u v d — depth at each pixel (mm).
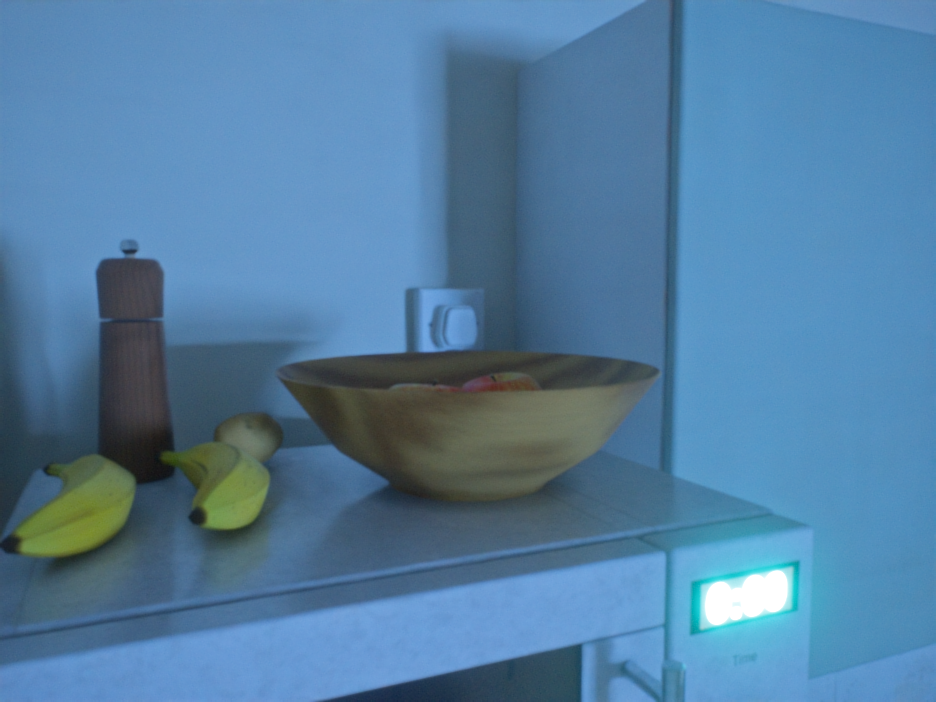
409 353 696
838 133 776
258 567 397
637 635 422
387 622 361
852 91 780
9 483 781
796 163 757
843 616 835
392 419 454
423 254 944
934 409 870
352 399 455
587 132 833
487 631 383
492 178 973
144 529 459
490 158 970
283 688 343
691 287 716
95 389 806
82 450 806
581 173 846
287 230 874
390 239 925
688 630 436
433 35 927
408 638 366
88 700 310
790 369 775
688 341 719
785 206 755
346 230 902
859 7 1208
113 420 557
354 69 891
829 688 1292
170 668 322
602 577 409
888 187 812
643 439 761
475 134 959
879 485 842
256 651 336
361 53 893
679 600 432
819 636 822
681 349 716
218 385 857
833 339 796
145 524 468
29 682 301
